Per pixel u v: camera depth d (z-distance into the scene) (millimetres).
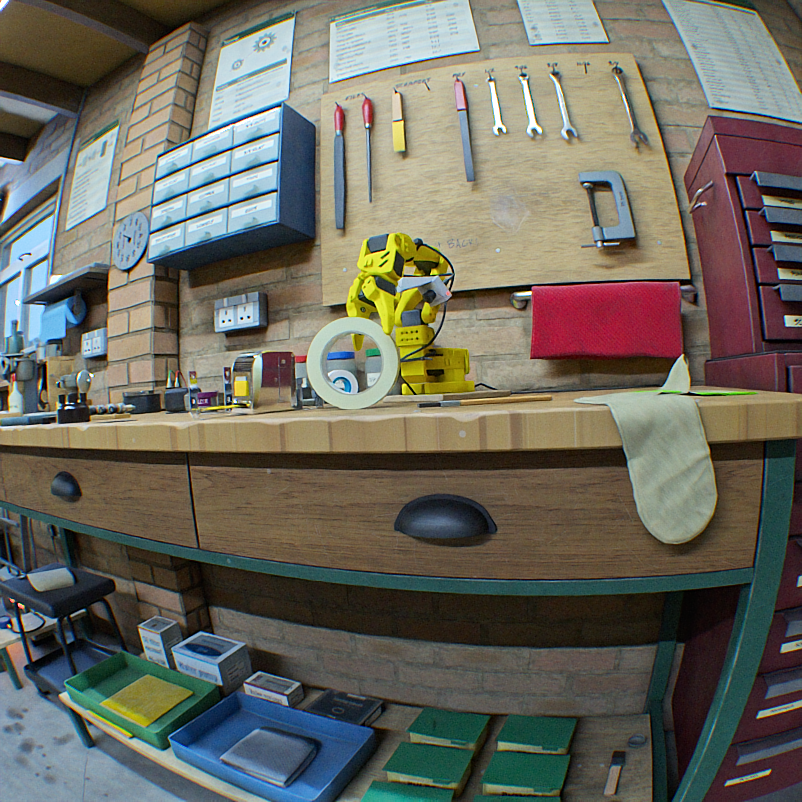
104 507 697
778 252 546
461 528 481
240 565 606
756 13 712
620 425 407
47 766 745
